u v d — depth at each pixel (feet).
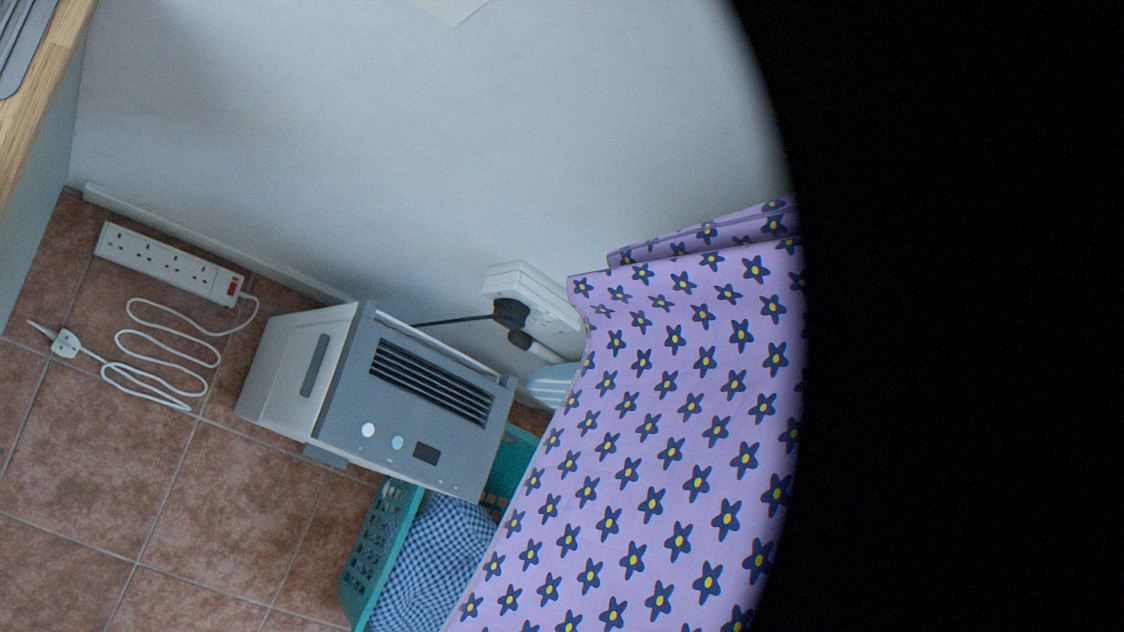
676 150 1.165
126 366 4.598
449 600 3.655
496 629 1.196
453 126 1.810
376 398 2.989
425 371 3.090
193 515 4.598
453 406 3.001
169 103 2.684
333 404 2.988
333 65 1.852
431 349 3.270
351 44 1.695
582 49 1.126
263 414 3.870
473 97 1.604
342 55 1.774
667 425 0.942
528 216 2.050
